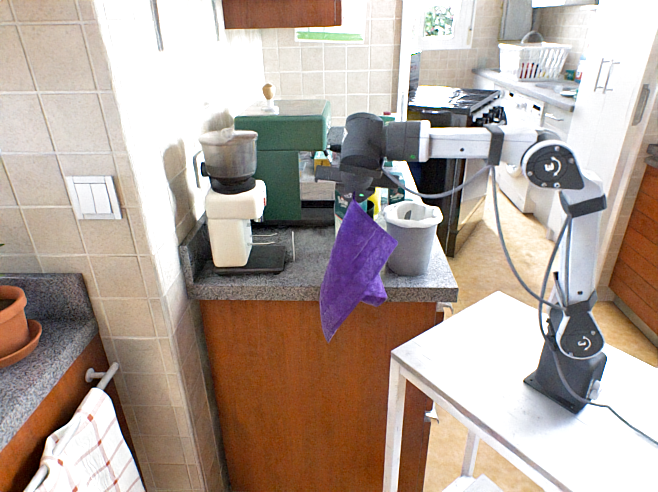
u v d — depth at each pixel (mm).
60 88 708
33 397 734
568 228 599
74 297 867
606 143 2332
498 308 948
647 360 1962
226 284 1000
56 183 782
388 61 1901
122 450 894
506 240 3041
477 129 613
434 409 1192
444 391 741
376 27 1845
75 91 711
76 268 861
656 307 1961
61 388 806
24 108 726
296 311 1037
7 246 847
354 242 876
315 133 1137
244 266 1032
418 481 1284
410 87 3119
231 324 1065
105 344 944
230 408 1193
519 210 3508
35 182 784
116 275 863
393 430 906
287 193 1216
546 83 3381
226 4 1293
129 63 748
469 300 2404
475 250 2921
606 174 2330
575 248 620
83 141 745
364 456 1248
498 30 4594
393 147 618
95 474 832
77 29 667
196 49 1079
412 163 2691
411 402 1146
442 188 2652
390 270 1038
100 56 683
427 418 1170
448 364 798
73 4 653
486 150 595
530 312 933
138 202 792
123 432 1030
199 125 1102
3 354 775
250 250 1085
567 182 566
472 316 925
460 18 4571
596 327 643
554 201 2902
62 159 762
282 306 1033
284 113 1143
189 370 1036
